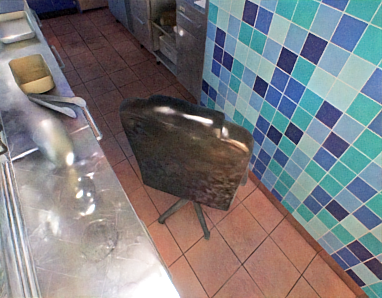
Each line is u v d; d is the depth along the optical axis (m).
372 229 1.107
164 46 2.540
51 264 0.505
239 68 1.446
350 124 1.000
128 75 2.598
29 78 0.909
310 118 1.156
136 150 0.900
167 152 0.830
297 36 1.047
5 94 0.841
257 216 1.639
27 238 0.537
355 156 1.037
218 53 1.560
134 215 0.593
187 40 1.933
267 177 1.639
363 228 1.146
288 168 1.426
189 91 2.252
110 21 3.436
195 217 1.596
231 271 1.394
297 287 1.367
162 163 0.940
